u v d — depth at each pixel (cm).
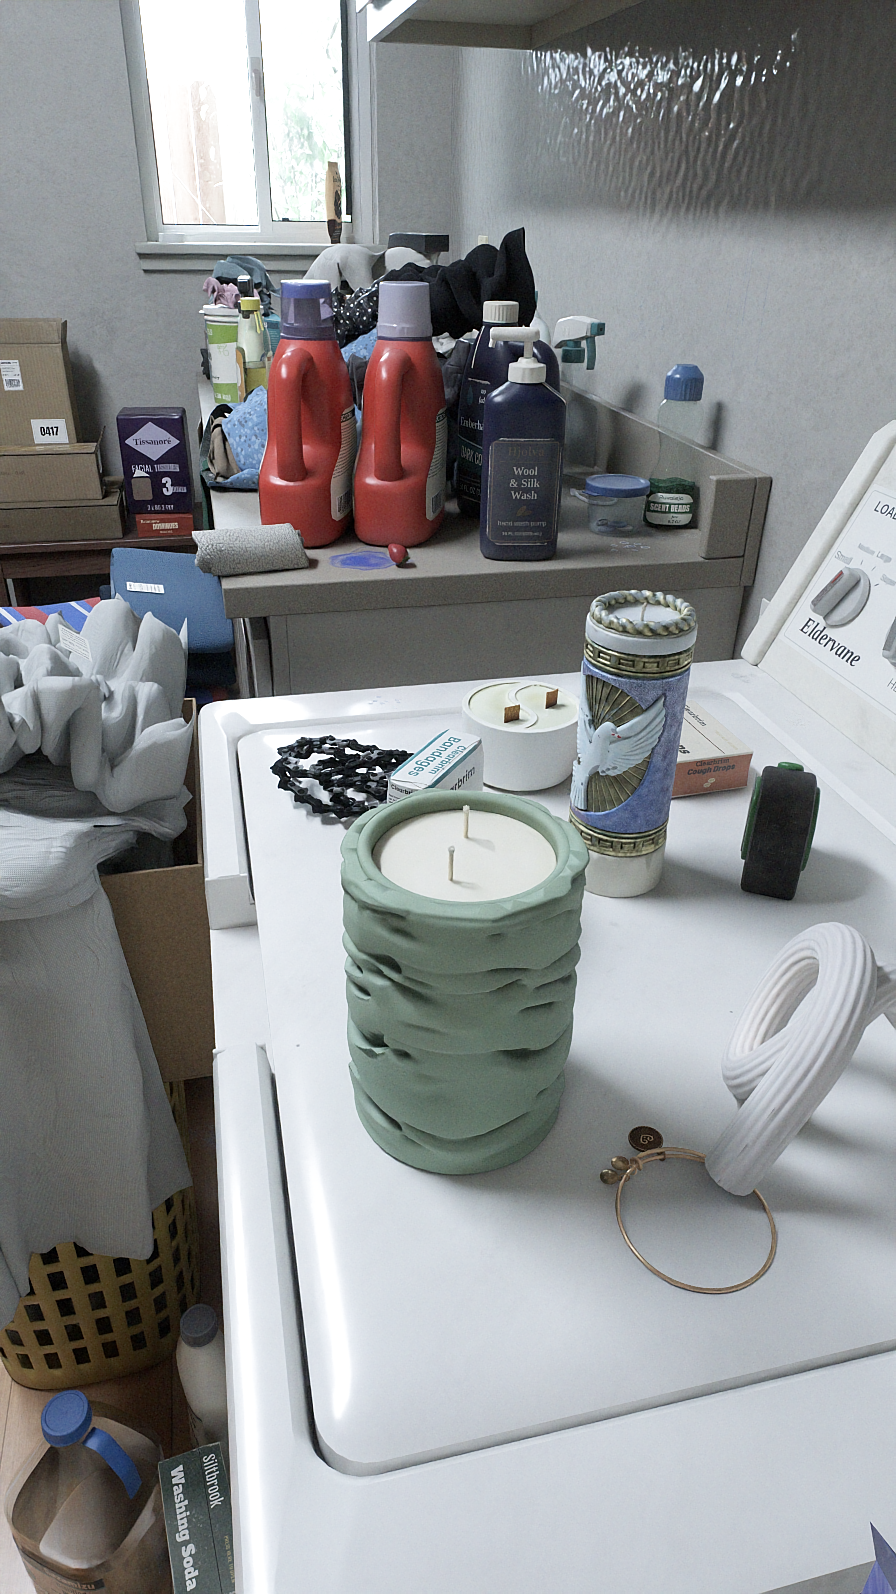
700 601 130.0
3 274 238.8
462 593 119.9
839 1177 43.6
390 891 37.5
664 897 61.3
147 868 98.0
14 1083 88.7
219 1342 104.2
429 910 36.6
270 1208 42.0
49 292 242.6
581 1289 38.9
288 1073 48.5
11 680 86.1
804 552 90.5
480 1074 40.1
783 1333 37.6
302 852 64.9
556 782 72.0
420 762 53.8
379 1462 34.0
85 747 83.0
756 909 60.3
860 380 104.0
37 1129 92.3
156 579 136.5
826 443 110.7
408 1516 32.2
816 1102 39.8
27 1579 107.6
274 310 255.6
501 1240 40.7
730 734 73.7
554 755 70.4
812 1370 36.8
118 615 93.8
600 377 170.2
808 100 107.7
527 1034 39.8
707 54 126.7
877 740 77.8
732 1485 33.1
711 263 130.8
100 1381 125.7
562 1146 44.8
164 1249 118.2
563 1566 31.1
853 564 85.6
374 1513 32.2
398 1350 36.7
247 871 65.2
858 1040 39.6
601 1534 31.8
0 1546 110.2
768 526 123.8
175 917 89.4
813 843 66.8
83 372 252.7
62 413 241.7
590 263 169.6
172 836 90.9
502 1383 35.8
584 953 56.5
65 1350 120.2
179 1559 92.3
